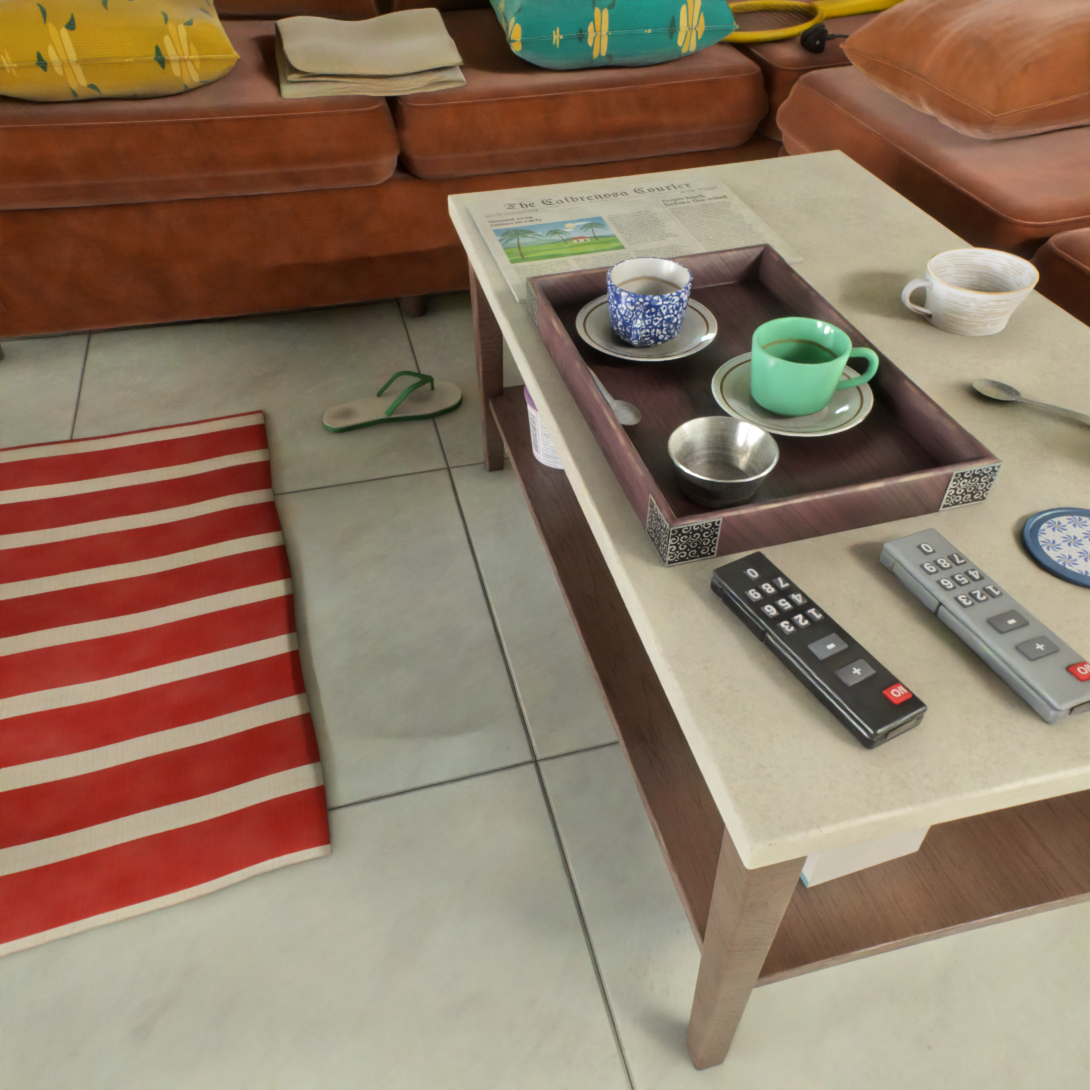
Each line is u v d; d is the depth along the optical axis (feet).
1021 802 1.910
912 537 2.293
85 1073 2.814
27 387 5.514
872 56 4.840
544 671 3.915
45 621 4.124
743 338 3.104
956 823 2.856
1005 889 2.706
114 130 4.886
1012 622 2.069
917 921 2.632
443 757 3.596
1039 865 2.762
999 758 1.899
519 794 3.474
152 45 4.713
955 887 2.707
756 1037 2.862
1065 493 2.524
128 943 3.084
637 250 3.615
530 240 3.682
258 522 4.604
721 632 2.150
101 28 4.633
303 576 4.346
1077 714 1.969
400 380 5.613
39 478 4.859
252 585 4.275
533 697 3.812
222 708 3.759
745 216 3.838
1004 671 2.026
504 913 3.138
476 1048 2.837
